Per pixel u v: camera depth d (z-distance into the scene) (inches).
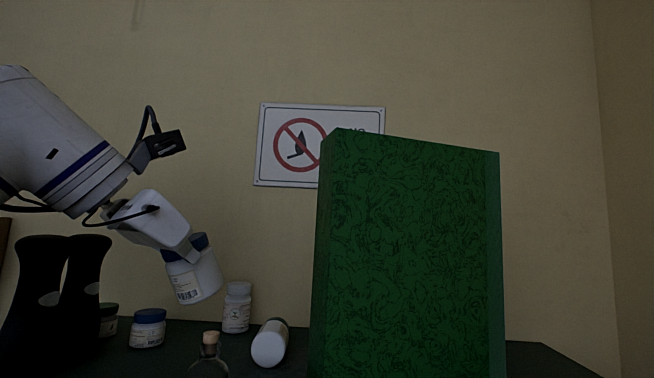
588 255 27.31
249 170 29.22
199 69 30.92
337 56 30.77
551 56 30.23
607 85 28.49
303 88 30.34
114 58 31.33
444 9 31.28
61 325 18.22
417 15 31.25
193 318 27.30
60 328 17.09
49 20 32.17
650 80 24.46
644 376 23.84
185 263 18.48
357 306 14.55
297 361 19.90
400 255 15.56
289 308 27.23
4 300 27.93
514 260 27.39
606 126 28.39
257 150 29.27
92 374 16.88
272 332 18.97
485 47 30.54
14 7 32.50
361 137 15.75
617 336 26.25
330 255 14.48
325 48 30.94
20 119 13.49
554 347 26.23
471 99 29.76
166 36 31.56
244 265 27.89
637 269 24.80
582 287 26.91
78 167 14.75
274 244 28.11
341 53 30.81
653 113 24.09
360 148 15.66
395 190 15.95
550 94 29.65
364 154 15.68
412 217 16.05
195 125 30.03
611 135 27.81
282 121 29.65
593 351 26.11
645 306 24.02
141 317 20.75
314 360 15.08
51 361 16.36
